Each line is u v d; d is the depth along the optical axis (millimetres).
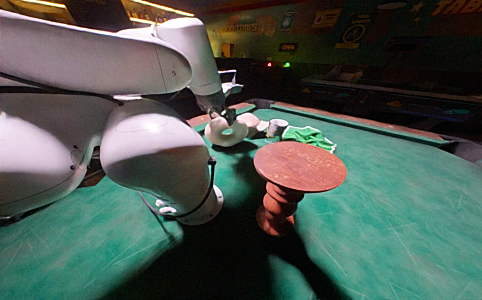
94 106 150
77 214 295
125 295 200
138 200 329
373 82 2295
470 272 238
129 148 93
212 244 258
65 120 126
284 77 3412
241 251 251
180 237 266
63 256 235
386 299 207
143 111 134
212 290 208
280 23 2996
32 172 80
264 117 813
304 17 2728
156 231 273
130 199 330
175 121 133
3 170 73
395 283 222
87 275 216
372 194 370
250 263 237
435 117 1686
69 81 127
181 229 278
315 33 2793
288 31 3011
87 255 237
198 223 281
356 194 368
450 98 1525
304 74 3394
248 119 538
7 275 213
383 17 2221
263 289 211
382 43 2402
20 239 253
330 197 357
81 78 126
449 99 1534
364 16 2318
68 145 108
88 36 110
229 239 266
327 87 2111
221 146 537
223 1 3321
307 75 3372
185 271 225
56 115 123
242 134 491
